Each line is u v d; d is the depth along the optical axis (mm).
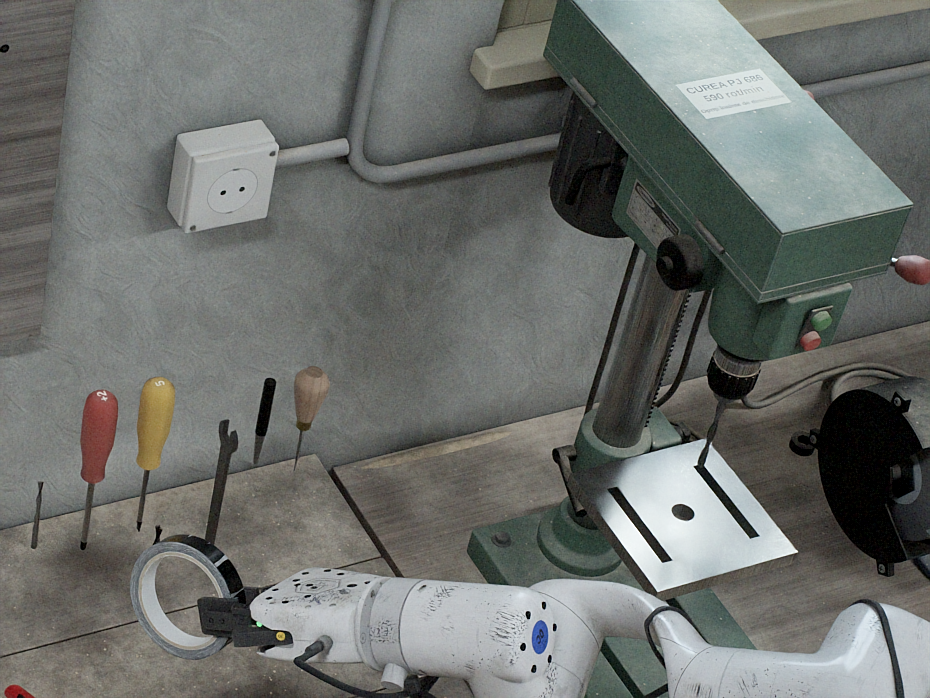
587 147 2323
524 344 2670
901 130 2704
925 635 1867
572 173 2352
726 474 2436
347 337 2536
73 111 2174
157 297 2376
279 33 2217
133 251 2321
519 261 2573
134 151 2237
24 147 2136
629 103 2214
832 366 2889
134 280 2347
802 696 1830
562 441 2739
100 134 2206
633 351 2374
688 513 2401
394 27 2273
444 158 2399
